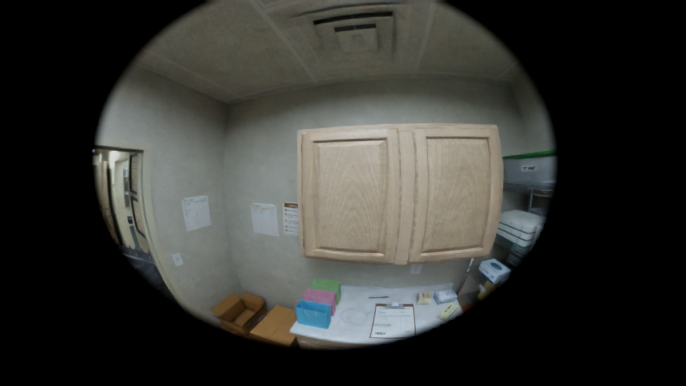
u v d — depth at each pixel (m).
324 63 0.785
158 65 0.524
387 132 0.591
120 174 1.306
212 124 1.096
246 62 0.709
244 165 1.142
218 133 1.160
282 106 1.097
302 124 1.042
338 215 0.615
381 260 0.551
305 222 0.647
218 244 1.042
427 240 0.520
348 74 0.889
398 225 0.554
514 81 0.586
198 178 0.979
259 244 1.066
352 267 0.878
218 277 0.923
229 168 1.183
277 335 0.550
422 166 0.548
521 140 0.642
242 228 1.114
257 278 1.058
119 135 0.457
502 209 0.658
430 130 0.547
